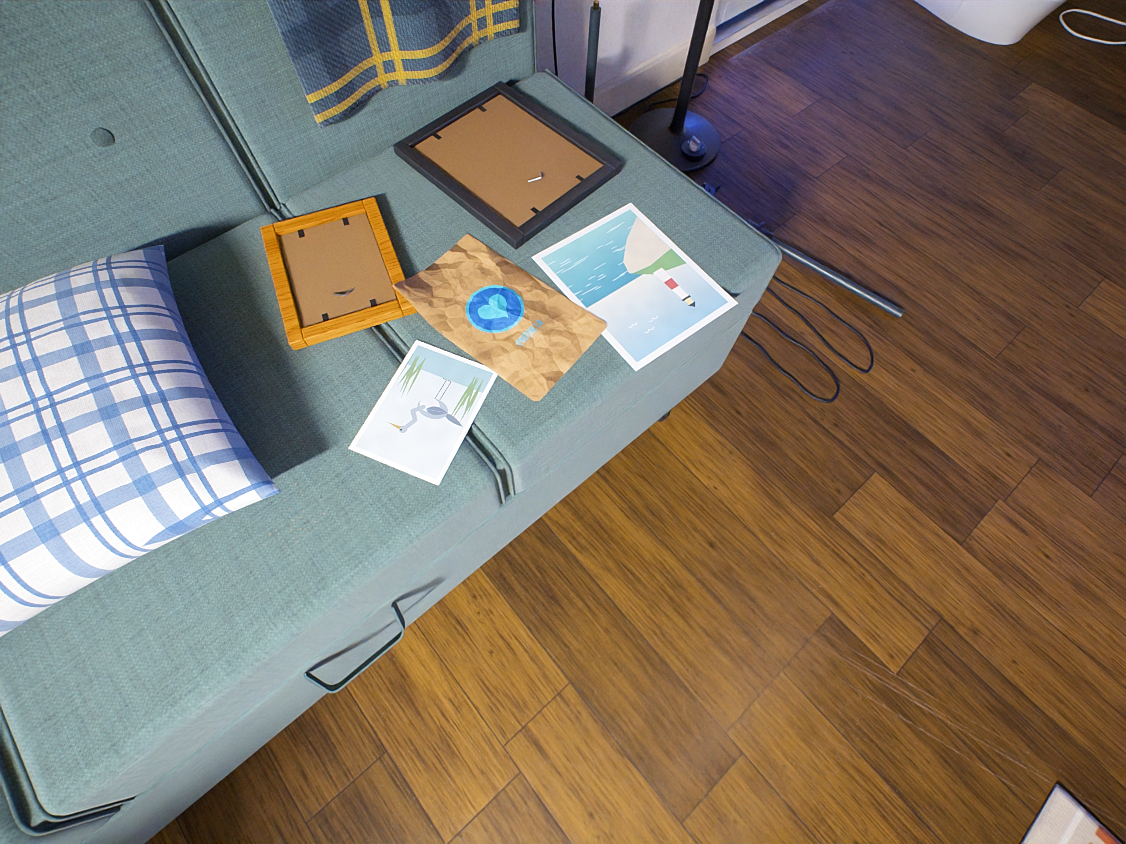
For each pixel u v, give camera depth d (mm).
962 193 1550
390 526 664
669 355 830
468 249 849
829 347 1307
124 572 632
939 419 1238
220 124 778
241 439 640
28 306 632
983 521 1138
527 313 801
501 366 759
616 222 882
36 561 542
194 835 877
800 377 1275
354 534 658
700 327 799
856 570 1087
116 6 625
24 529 540
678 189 919
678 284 832
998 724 977
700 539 1105
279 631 613
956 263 1438
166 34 672
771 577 1077
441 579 884
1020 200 1545
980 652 1028
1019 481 1179
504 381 752
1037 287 1411
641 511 1127
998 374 1294
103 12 621
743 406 1238
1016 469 1191
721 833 898
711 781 928
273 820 888
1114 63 1835
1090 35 1901
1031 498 1163
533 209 874
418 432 715
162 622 610
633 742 950
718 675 999
